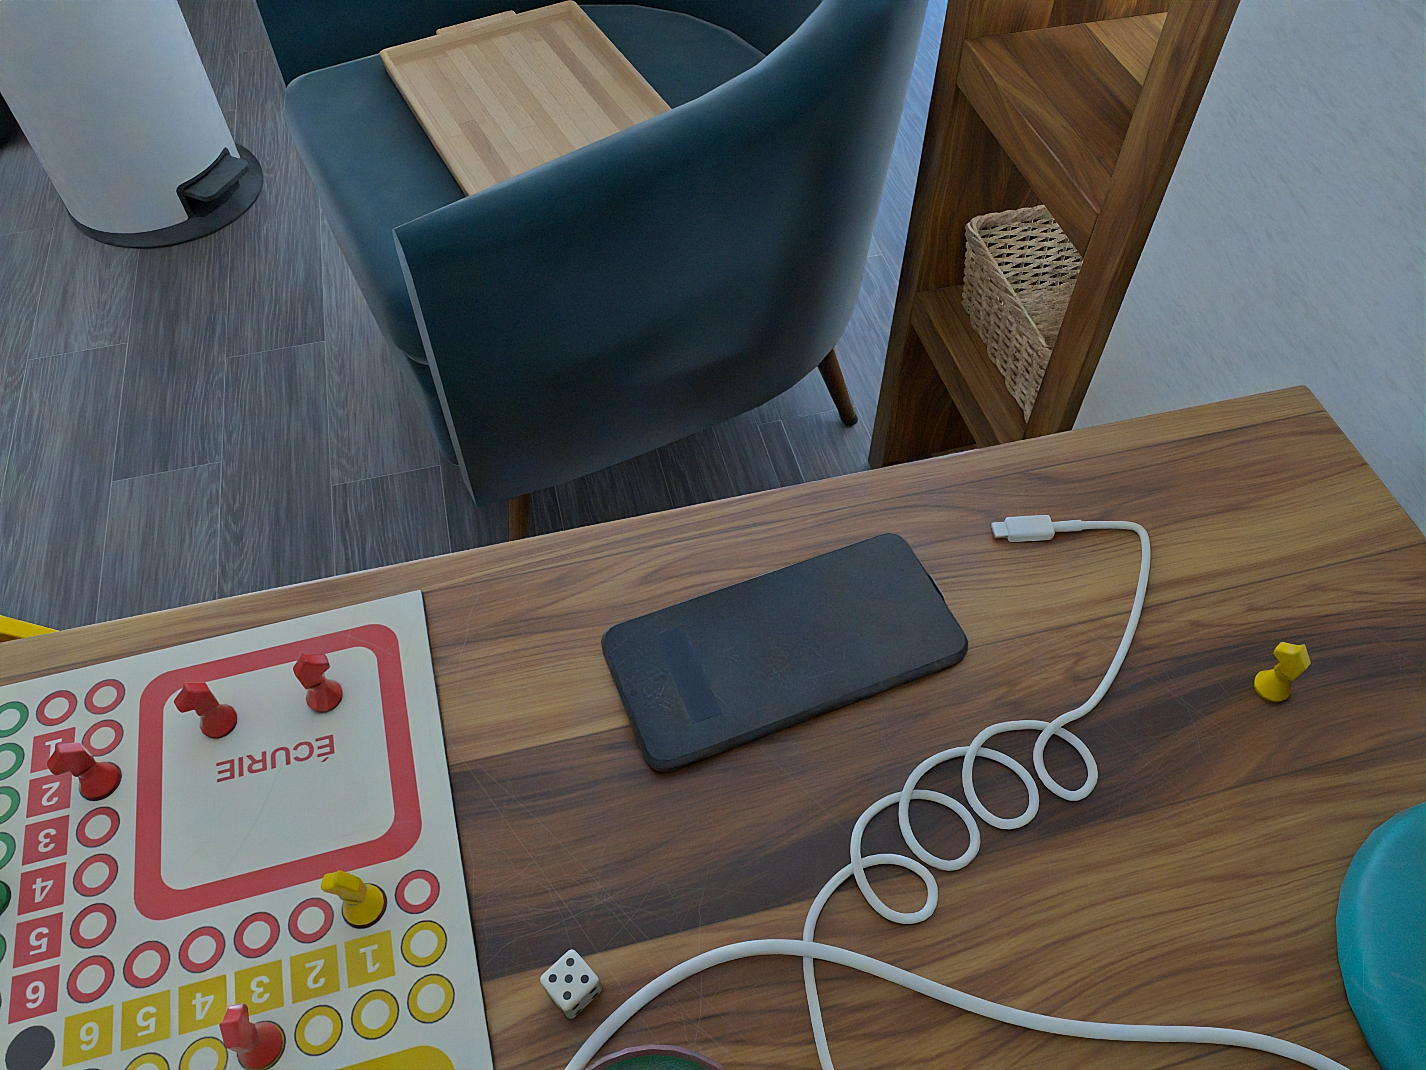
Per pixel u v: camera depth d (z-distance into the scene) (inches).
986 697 17.99
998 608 19.04
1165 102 27.79
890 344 52.04
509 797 16.95
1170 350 29.67
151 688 17.91
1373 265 21.99
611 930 15.72
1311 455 21.17
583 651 18.53
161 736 17.39
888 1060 14.67
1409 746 17.43
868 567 19.13
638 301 41.07
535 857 16.37
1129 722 17.71
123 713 17.64
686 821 16.71
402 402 62.20
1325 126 22.50
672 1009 15.07
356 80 51.26
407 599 18.98
